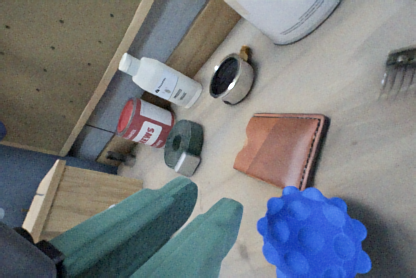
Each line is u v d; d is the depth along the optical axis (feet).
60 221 1.412
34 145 1.971
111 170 2.303
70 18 1.286
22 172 1.888
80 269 0.277
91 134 2.067
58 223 1.403
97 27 1.329
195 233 0.329
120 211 0.351
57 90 1.603
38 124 1.808
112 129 2.050
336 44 0.852
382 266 0.584
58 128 1.860
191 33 1.428
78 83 1.583
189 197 0.456
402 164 0.609
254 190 0.928
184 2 1.357
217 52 1.501
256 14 0.907
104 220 0.331
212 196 1.113
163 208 0.379
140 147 2.062
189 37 1.445
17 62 1.439
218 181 1.112
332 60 0.843
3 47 1.372
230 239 0.406
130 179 1.745
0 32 1.315
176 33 1.480
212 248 0.313
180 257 0.292
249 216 0.910
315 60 0.897
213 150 1.218
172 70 1.401
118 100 1.819
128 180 1.733
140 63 1.325
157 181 1.608
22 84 1.548
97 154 2.284
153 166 1.733
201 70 1.601
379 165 0.642
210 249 0.311
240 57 1.101
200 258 0.297
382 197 0.618
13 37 1.337
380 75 0.711
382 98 0.687
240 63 1.075
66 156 2.132
